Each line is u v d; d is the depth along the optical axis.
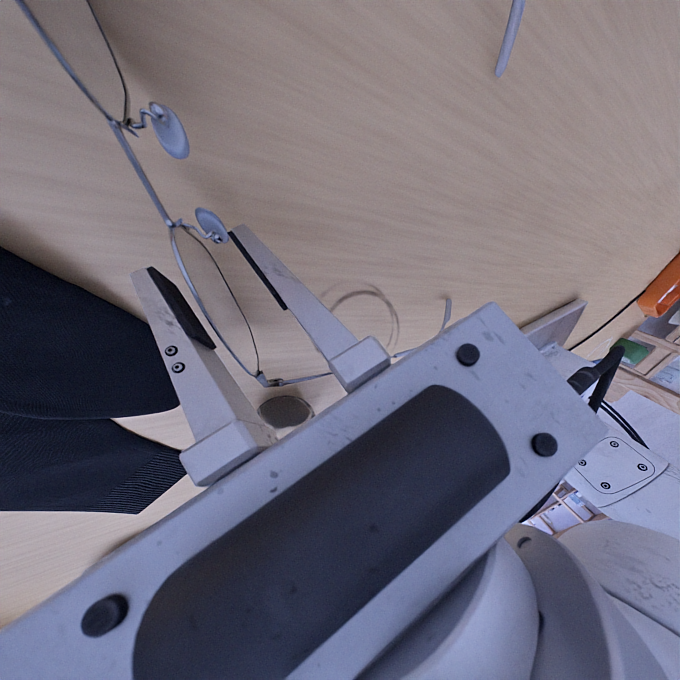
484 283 0.170
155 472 0.133
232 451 0.053
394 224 0.111
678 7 0.111
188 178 0.072
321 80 0.072
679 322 0.842
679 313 0.816
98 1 0.050
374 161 0.092
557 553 0.052
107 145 0.062
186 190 0.073
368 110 0.082
